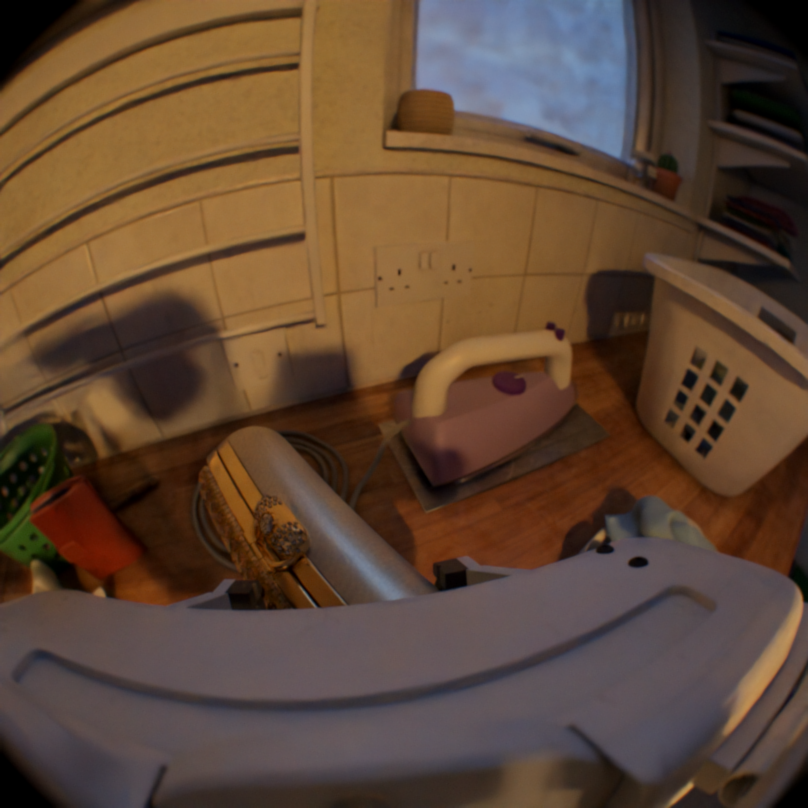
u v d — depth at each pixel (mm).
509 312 543
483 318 529
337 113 259
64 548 184
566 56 342
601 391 525
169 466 373
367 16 175
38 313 214
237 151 246
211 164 242
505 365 573
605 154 520
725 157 416
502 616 62
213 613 63
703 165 465
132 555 258
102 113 126
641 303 687
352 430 440
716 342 283
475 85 370
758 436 256
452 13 254
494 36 300
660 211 519
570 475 386
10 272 156
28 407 236
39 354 240
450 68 338
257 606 104
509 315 547
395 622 64
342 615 68
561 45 321
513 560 303
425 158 332
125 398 349
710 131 394
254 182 276
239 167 259
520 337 341
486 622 60
